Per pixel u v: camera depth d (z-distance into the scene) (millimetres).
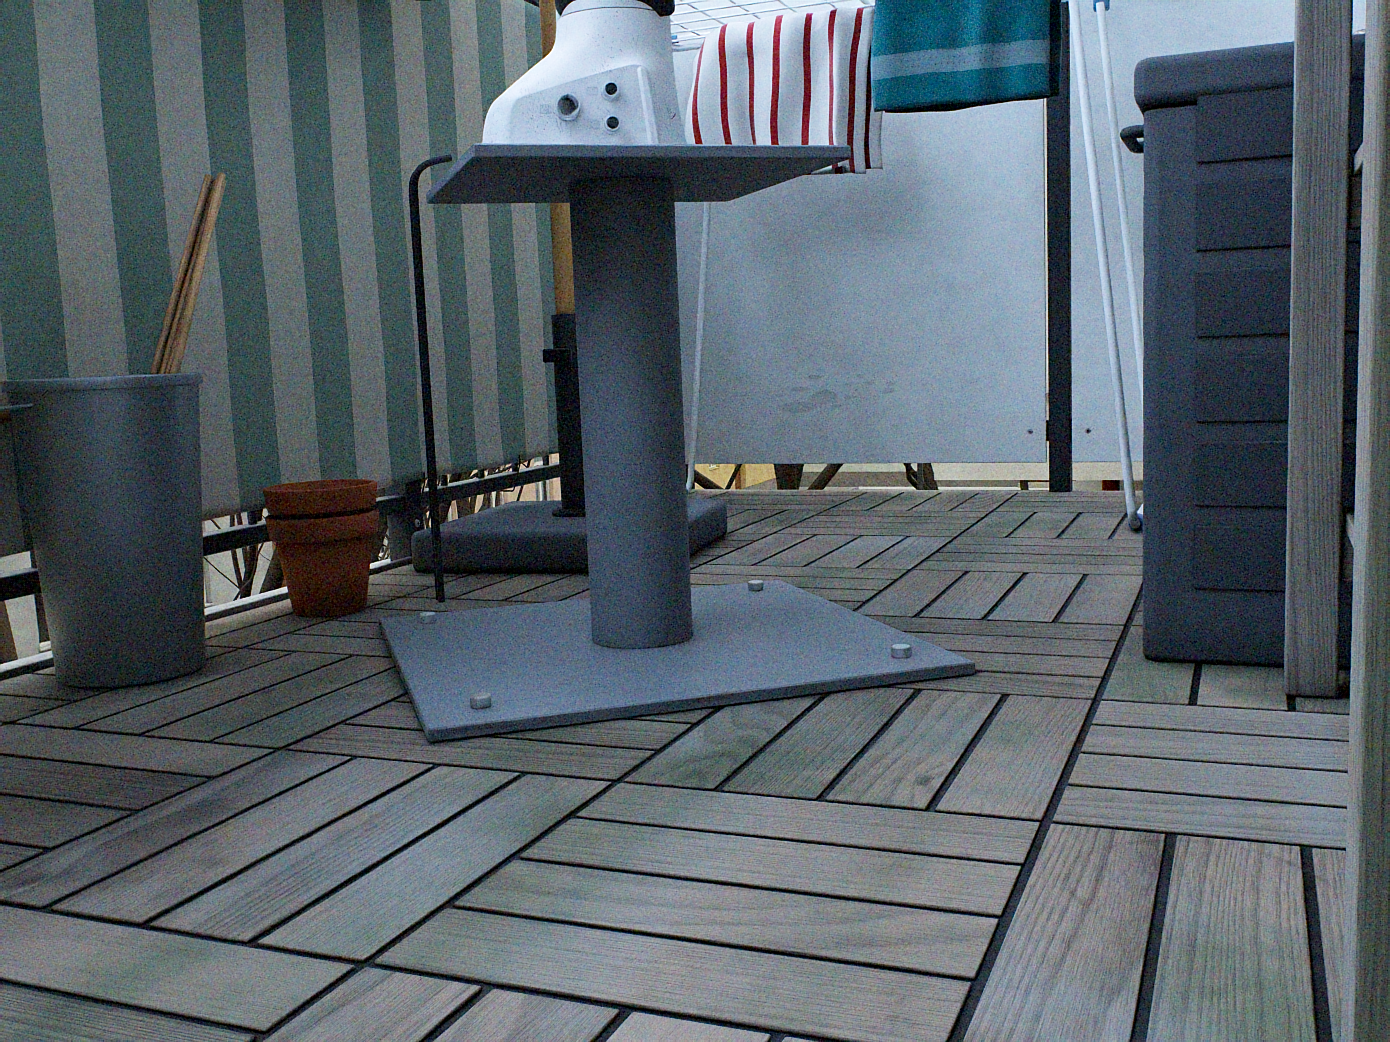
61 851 863
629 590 1317
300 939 718
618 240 1272
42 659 1406
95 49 1452
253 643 1487
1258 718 1048
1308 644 1091
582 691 1167
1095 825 839
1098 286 2503
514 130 1228
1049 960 659
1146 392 1212
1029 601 1541
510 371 2280
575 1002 637
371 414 1918
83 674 1298
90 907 771
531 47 2325
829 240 2684
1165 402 1202
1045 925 698
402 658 1324
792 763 985
